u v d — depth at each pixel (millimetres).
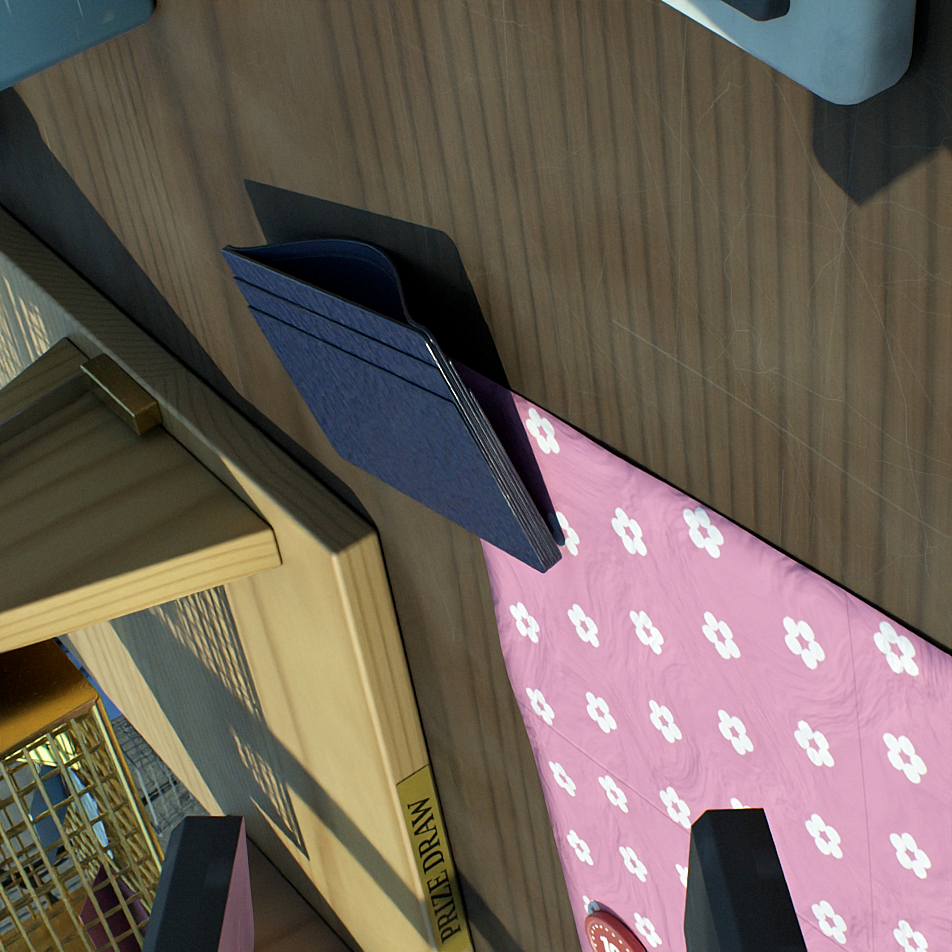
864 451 323
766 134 301
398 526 525
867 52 253
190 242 551
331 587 545
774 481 352
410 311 418
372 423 471
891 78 259
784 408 337
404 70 391
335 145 437
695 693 422
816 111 288
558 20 334
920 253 284
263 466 565
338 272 461
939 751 348
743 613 386
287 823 740
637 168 338
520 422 428
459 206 402
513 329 410
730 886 216
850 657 359
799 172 299
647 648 431
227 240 525
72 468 596
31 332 693
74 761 570
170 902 214
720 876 219
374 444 483
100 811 666
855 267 300
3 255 677
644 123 329
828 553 349
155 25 492
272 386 554
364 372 447
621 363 378
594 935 549
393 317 446
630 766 471
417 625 552
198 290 566
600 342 381
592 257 367
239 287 490
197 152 511
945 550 317
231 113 479
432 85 385
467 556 495
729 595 387
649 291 356
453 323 433
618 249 357
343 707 595
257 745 715
